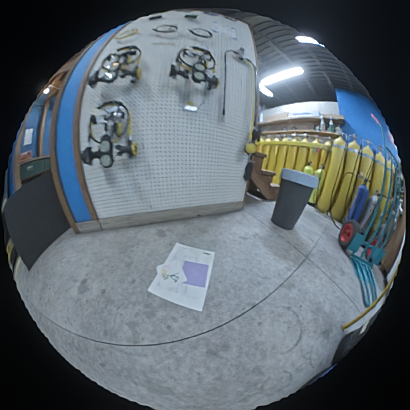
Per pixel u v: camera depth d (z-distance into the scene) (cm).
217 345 15.9
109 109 27.5
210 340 17.4
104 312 17.2
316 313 16.0
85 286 21.5
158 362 9.2
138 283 31.3
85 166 35.4
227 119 54.2
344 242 39.8
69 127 18.8
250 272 39.4
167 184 61.4
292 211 60.9
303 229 68.6
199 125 51.0
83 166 34.8
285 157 183.1
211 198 78.6
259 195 146.0
